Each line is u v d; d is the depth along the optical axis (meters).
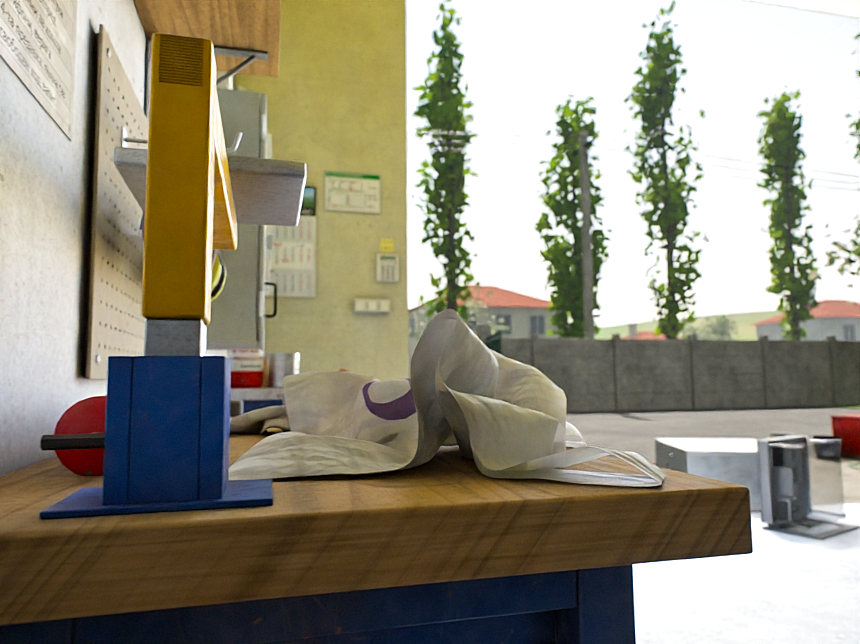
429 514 0.329
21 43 0.508
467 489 0.377
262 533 0.307
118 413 0.324
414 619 0.373
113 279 0.774
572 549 0.347
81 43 0.675
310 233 3.361
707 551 0.368
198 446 0.333
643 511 0.360
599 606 0.401
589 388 16.749
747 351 18.108
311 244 3.357
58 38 0.596
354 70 3.517
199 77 0.372
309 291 3.332
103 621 0.333
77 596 0.285
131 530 0.293
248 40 1.028
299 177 0.603
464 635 0.418
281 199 0.664
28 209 0.531
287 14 3.450
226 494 0.346
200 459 0.332
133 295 0.889
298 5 3.470
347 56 3.514
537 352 16.404
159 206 0.356
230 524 0.304
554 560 0.344
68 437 0.410
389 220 3.491
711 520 0.370
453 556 0.330
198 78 0.371
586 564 0.348
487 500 0.342
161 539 0.296
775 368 18.289
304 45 3.458
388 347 3.425
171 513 0.318
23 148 0.519
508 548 0.338
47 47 0.567
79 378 0.681
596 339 16.937
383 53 3.569
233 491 0.356
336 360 3.349
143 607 0.292
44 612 0.282
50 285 0.587
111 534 0.291
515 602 0.390
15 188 0.504
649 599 2.627
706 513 0.370
